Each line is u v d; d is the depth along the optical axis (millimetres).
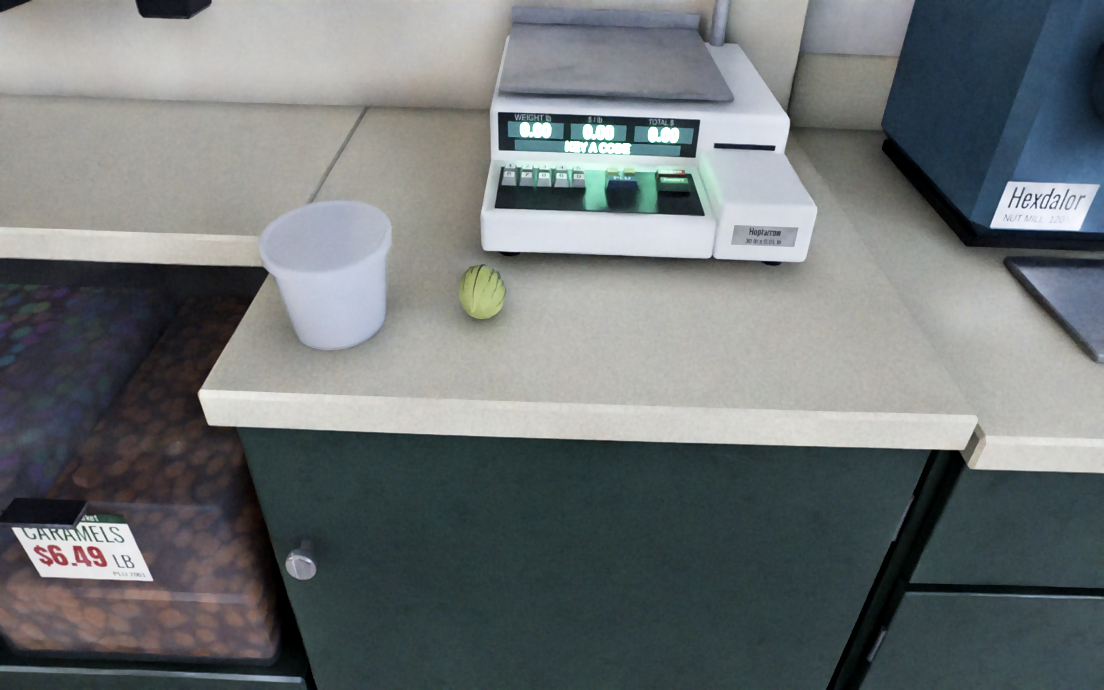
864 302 671
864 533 653
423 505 642
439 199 812
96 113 992
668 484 621
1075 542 660
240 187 824
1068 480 615
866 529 650
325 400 550
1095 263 765
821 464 605
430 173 866
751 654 764
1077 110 694
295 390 554
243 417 561
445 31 983
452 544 671
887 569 715
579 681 798
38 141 911
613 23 944
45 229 737
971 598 705
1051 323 688
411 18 975
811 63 1025
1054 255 793
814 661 770
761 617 727
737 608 719
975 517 644
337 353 591
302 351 592
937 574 690
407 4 965
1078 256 793
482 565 687
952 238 818
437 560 684
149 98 1042
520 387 564
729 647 757
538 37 895
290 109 1022
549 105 752
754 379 579
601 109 750
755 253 693
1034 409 589
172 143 918
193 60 1011
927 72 878
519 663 780
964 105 796
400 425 562
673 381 574
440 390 559
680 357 599
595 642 755
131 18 981
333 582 707
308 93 1034
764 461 604
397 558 684
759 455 600
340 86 1028
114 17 981
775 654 764
